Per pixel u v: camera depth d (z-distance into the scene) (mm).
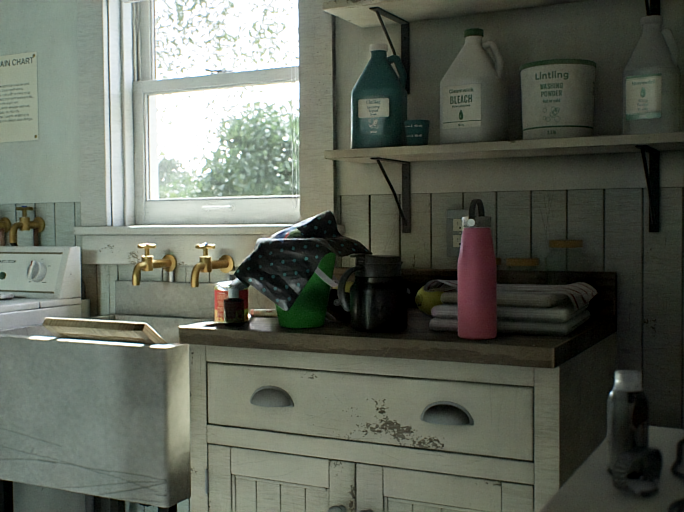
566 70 1902
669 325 1997
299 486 1821
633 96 1852
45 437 2129
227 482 1899
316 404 1792
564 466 1605
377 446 1733
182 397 2004
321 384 1785
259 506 1872
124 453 2018
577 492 880
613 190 2042
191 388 1934
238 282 1913
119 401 2014
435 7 2100
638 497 862
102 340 2074
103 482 2054
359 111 2139
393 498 1725
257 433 1860
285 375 1823
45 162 2844
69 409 2086
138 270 2469
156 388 1963
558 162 2097
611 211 2046
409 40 2258
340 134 2357
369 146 2134
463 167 2205
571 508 831
